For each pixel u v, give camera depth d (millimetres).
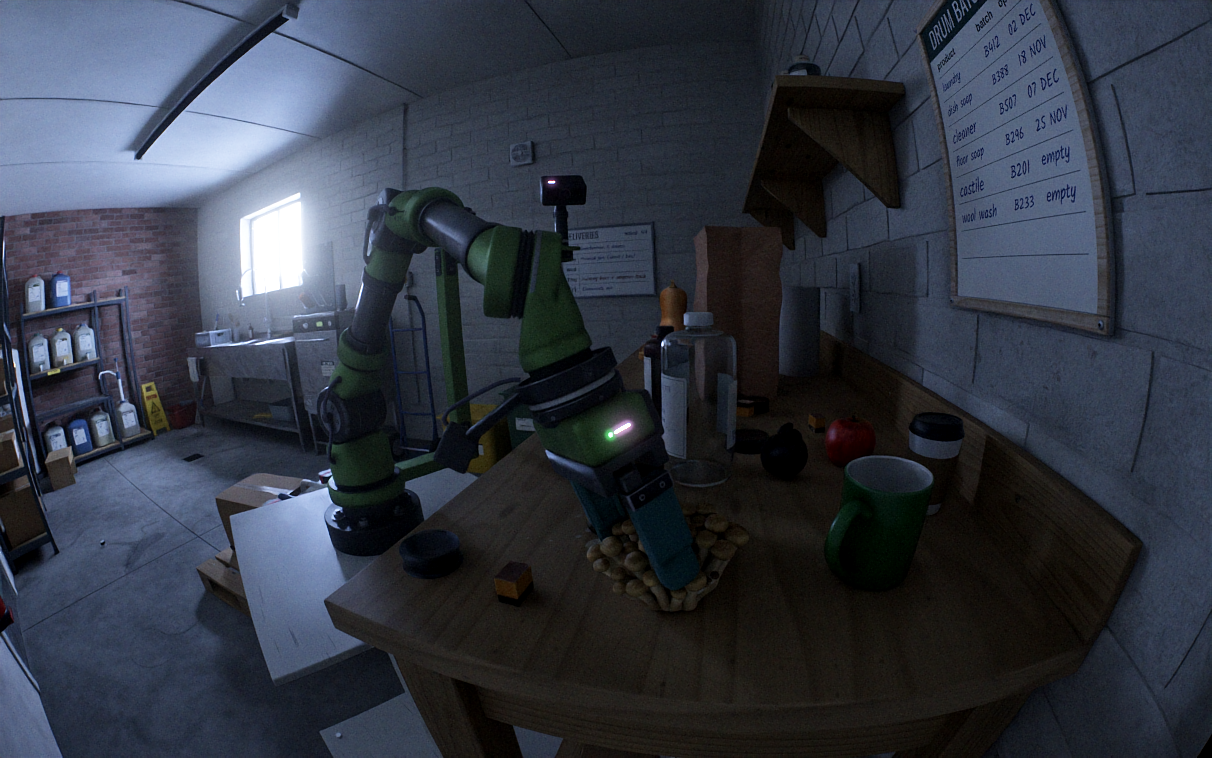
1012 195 286
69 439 2159
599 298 2755
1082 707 102
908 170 557
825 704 194
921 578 284
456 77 2585
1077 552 175
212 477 2444
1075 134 166
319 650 377
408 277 3076
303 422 3207
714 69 2266
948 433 346
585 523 456
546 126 2629
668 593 306
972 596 240
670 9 1891
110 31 703
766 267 830
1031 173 245
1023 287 291
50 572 854
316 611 444
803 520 418
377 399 632
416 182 2971
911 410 577
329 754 722
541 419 279
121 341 3086
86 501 1666
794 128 738
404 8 1647
